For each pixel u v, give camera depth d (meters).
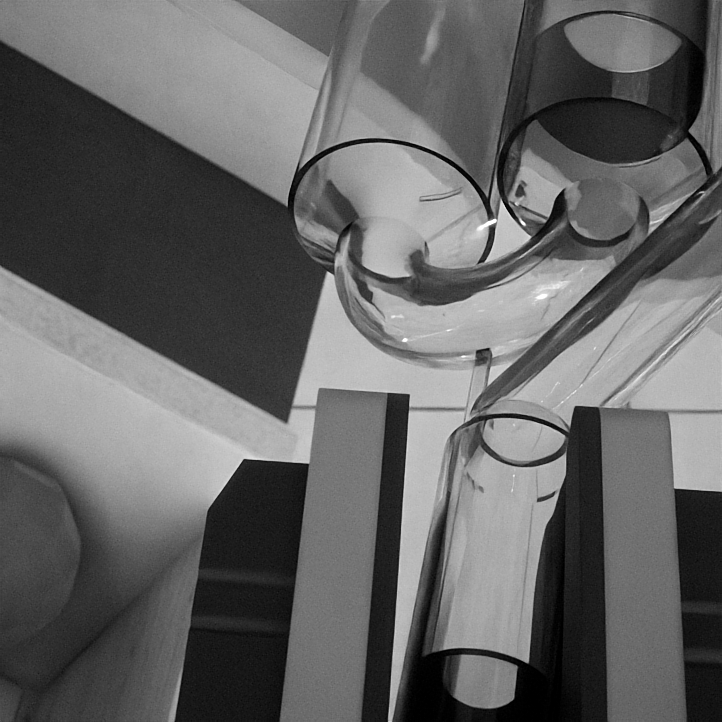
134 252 1.397
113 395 1.304
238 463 1.334
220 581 0.131
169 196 1.445
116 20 1.403
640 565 0.127
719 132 0.283
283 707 0.118
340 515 0.129
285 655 0.126
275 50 0.259
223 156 1.484
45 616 1.388
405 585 1.847
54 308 1.297
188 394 1.322
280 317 1.442
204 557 0.132
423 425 1.673
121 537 1.422
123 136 1.451
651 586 0.126
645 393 1.595
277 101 1.434
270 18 0.257
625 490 0.132
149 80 1.441
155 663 1.343
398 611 1.880
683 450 1.638
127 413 1.316
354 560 0.127
